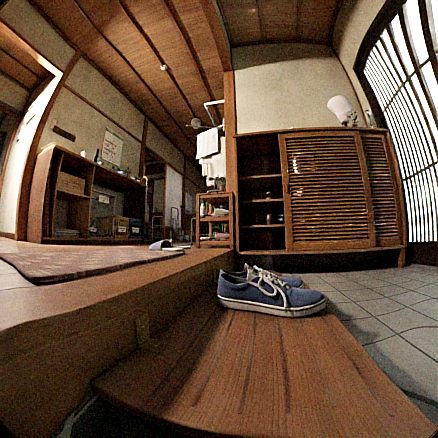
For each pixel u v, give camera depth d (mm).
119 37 1508
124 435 125
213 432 94
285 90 1702
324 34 1471
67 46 1280
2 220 1405
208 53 2054
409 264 983
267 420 105
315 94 1622
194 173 6057
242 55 1881
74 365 124
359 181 1106
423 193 857
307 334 274
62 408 98
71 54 1361
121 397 123
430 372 176
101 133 2291
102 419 132
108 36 1412
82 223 1712
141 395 138
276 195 1591
